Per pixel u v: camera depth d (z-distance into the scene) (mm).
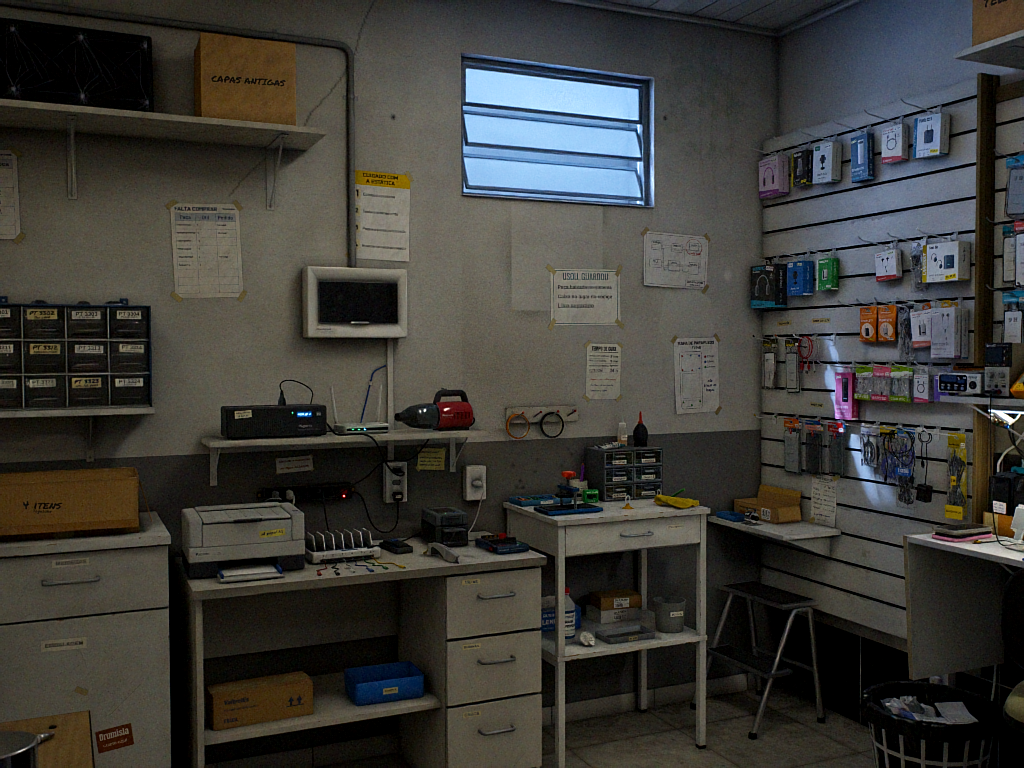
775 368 3985
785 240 3936
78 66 2920
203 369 3167
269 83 2999
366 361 3389
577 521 3240
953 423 3210
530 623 3132
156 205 3094
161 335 3111
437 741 3102
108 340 2891
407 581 3346
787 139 3915
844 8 3726
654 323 3864
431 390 3489
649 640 3422
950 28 3293
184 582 2876
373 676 3199
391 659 3457
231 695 2850
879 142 3478
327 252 3322
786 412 3948
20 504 2614
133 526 2704
